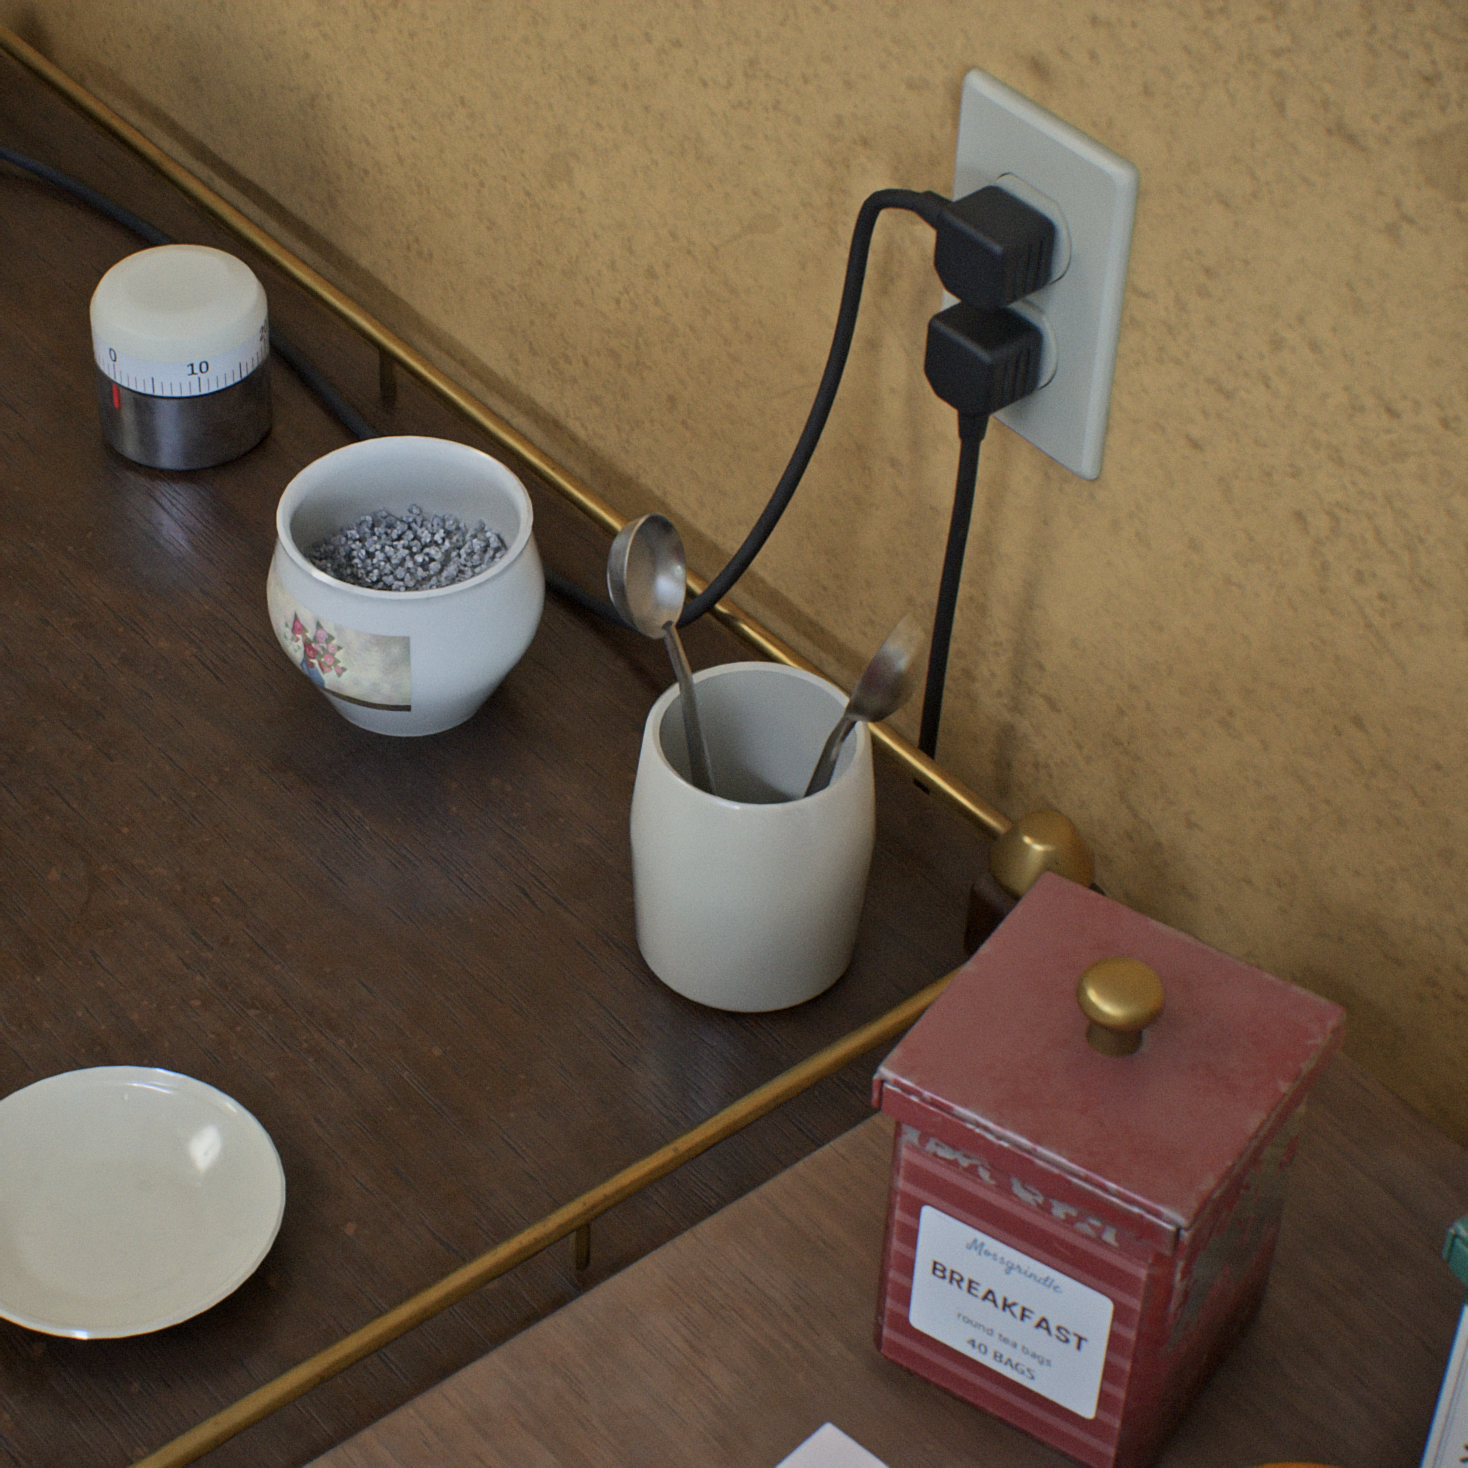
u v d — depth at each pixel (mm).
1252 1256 939
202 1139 1090
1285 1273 985
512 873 1185
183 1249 1068
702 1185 1089
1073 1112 882
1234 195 1042
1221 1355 955
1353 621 1077
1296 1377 960
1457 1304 977
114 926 1170
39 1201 1082
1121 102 1064
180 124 1542
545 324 1373
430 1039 1133
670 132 1255
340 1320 1054
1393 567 1053
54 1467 1018
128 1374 1041
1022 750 1239
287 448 1346
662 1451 946
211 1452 1021
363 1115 1110
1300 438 1062
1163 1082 889
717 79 1220
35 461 1342
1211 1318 928
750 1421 952
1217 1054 895
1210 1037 899
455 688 1200
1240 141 1031
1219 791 1161
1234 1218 906
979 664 1238
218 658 1262
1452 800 1074
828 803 1086
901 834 1195
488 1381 963
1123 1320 894
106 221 1452
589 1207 1051
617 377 1347
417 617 1181
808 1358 967
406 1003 1144
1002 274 1093
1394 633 1064
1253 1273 948
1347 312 1025
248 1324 1053
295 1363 1043
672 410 1327
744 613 1237
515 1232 1077
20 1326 1054
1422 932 1110
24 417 1361
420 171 1400
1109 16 1053
